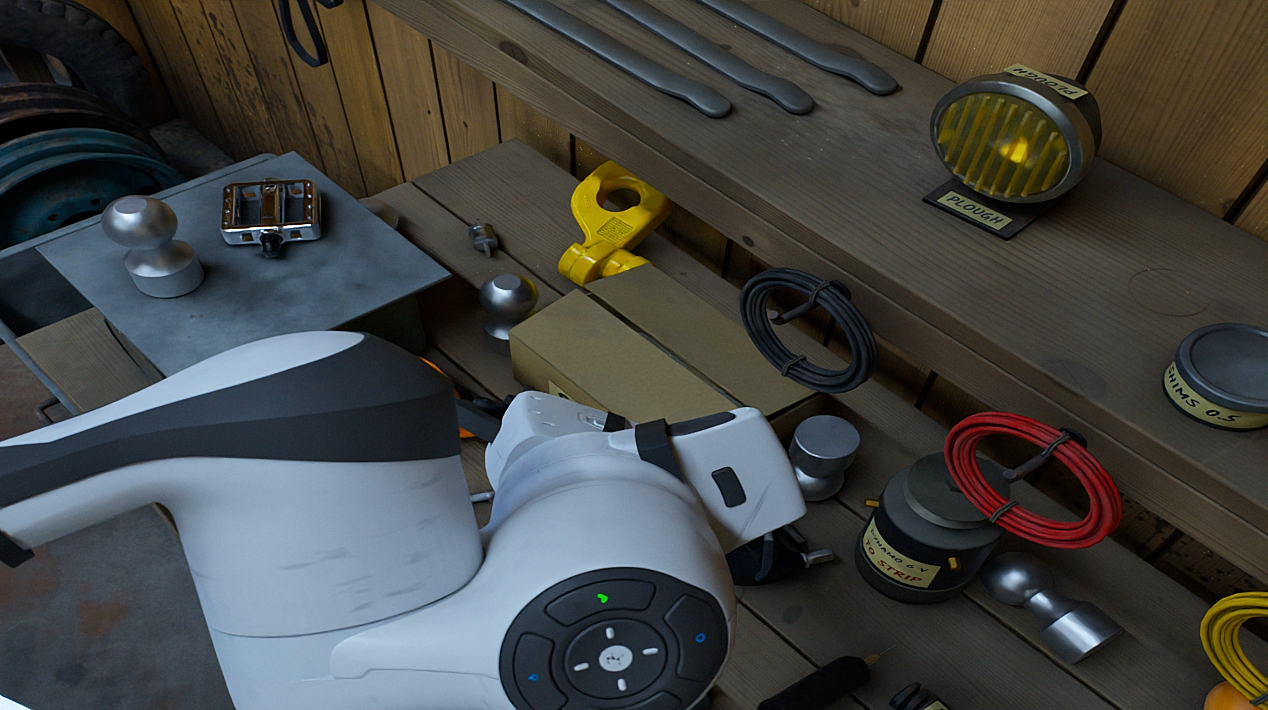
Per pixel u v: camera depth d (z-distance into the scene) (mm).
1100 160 915
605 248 1341
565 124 1024
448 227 1449
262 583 397
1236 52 788
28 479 362
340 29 1823
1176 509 765
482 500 1178
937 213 870
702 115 939
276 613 399
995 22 912
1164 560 1182
